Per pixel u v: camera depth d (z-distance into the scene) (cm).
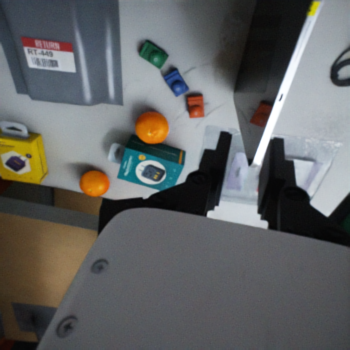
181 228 9.8
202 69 47.9
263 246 9.3
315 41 43.9
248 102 35.8
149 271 8.4
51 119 56.6
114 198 68.8
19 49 44.4
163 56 45.8
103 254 9.1
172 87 48.2
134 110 53.7
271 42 29.4
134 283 8.1
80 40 42.7
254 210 67.0
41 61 45.0
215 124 53.9
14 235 68.3
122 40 46.2
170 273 8.3
